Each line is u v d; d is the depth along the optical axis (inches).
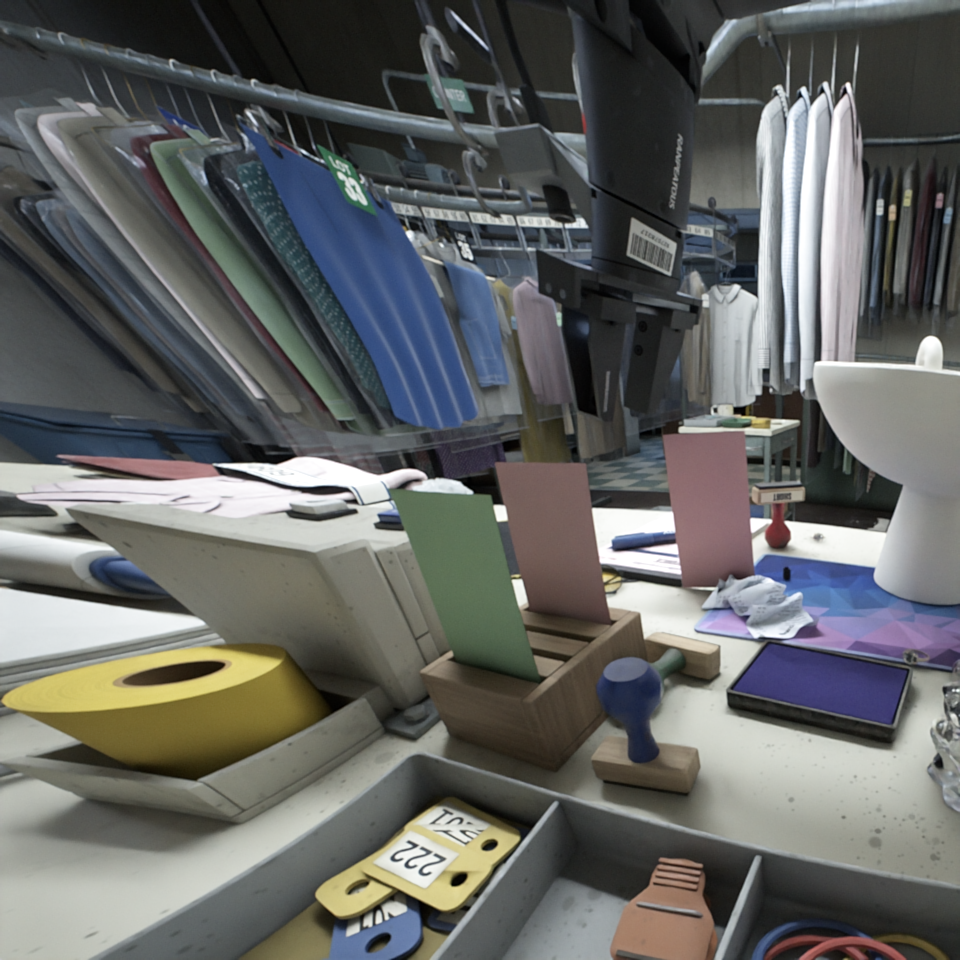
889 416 13.41
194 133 62.61
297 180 61.00
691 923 7.31
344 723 10.60
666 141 9.57
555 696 10.58
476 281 85.75
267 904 7.01
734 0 8.70
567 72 109.26
